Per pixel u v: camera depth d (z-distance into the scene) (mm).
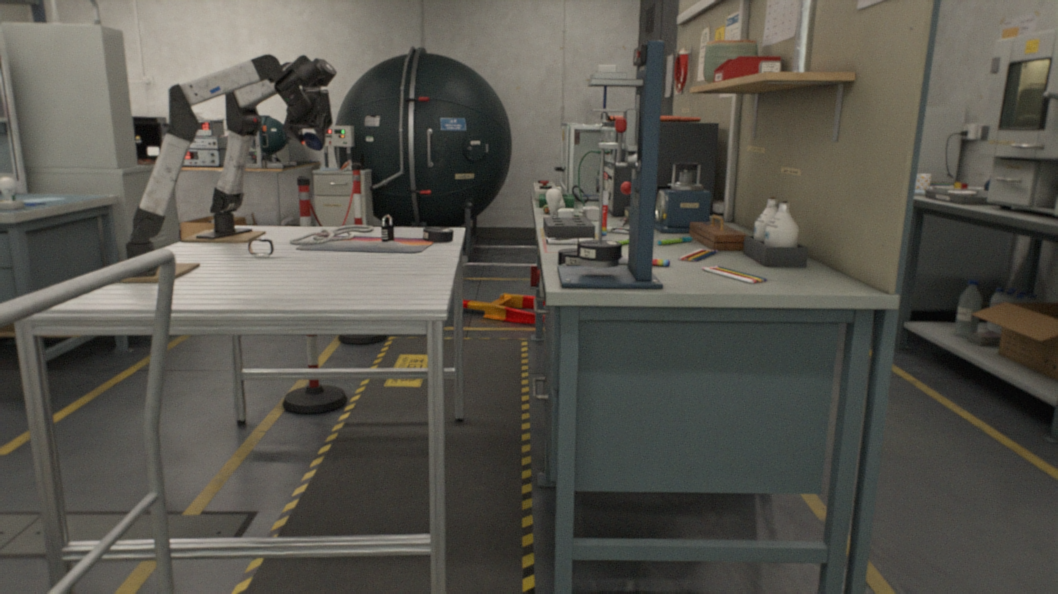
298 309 1550
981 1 4434
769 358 1684
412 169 5637
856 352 1639
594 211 2713
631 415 1713
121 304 1577
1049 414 3081
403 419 2916
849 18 1790
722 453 1735
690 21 3459
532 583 1898
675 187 2466
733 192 2706
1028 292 3874
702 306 1584
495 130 5949
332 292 1699
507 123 6190
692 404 1708
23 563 1975
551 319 1799
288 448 2662
